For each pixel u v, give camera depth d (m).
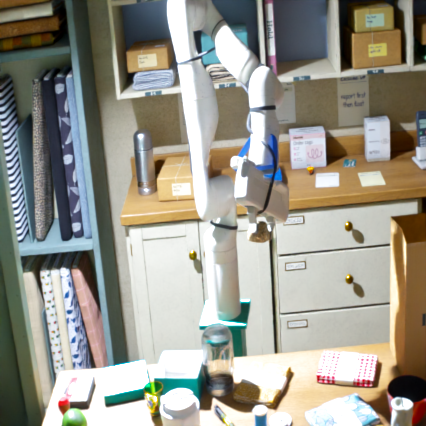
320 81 3.183
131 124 3.253
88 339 3.521
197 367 1.914
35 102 2.956
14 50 2.910
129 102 3.226
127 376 1.901
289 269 2.973
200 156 2.005
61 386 1.932
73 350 3.247
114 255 3.428
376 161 3.153
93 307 3.281
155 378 1.813
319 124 3.236
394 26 3.100
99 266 3.096
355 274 2.976
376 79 3.174
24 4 2.847
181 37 1.969
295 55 3.146
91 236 3.105
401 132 3.216
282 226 2.925
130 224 2.923
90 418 1.800
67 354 3.269
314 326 3.044
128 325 3.526
